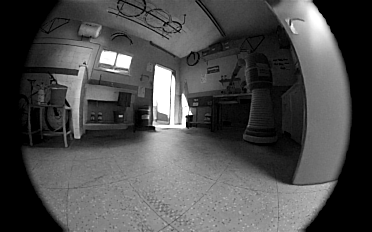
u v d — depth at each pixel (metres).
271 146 0.982
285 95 1.390
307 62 0.220
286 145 0.877
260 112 1.165
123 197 0.318
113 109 2.099
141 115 2.353
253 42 2.055
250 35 2.014
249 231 0.129
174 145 1.303
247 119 2.307
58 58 0.790
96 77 1.703
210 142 1.463
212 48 2.651
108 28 1.638
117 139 1.314
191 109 3.519
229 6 1.254
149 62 2.844
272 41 1.651
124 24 1.745
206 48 3.137
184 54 3.649
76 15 0.651
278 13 0.255
